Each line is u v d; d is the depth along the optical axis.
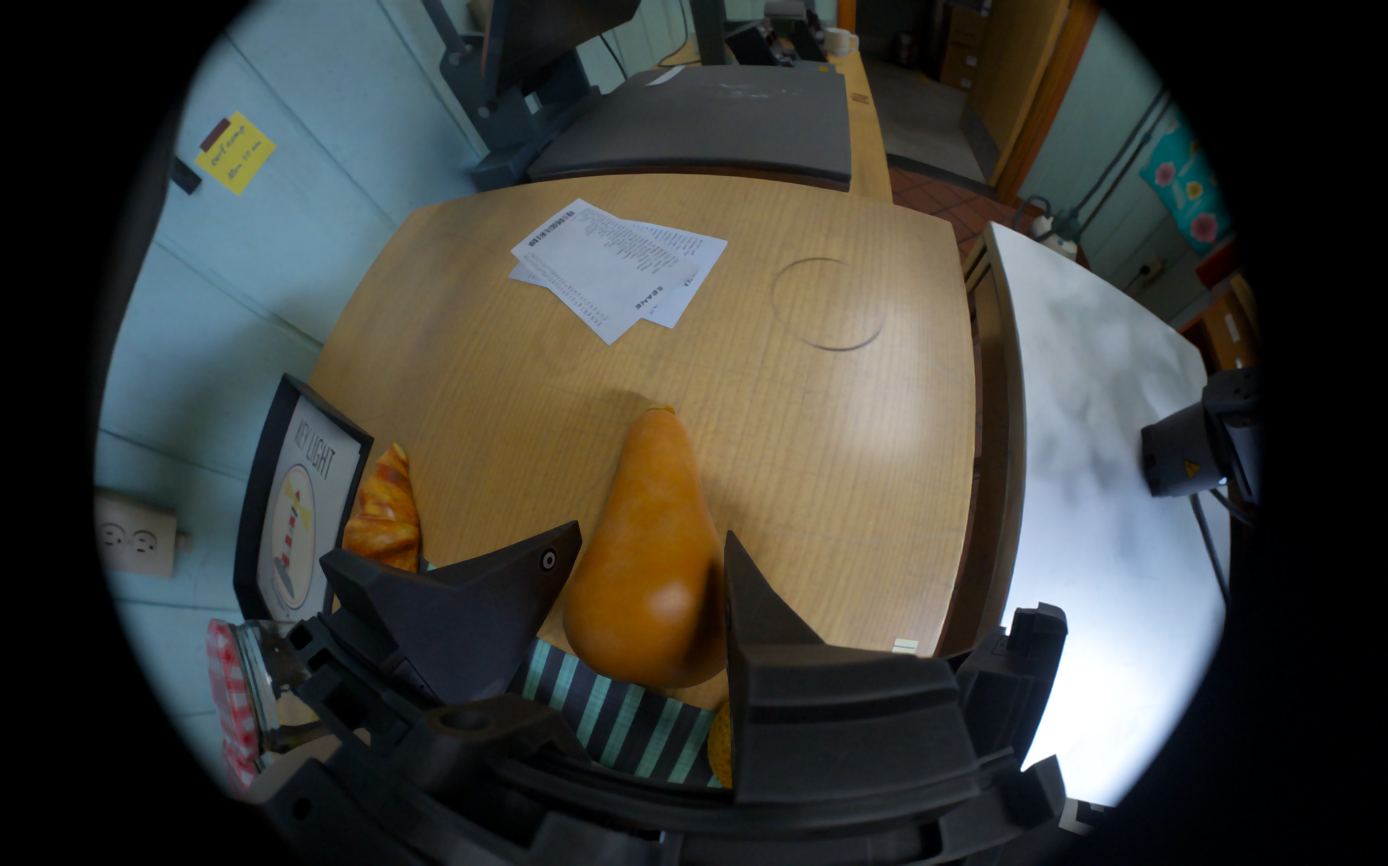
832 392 0.169
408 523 0.172
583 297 0.220
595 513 0.171
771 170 0.282
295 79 0.118
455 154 0.402
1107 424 0.115
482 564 0.082
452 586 0.069
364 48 0.167
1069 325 0.143
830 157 0.263
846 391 0.168
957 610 0.148
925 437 0.151
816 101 0.315
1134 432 0.104
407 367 0.242
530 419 0.197
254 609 0.176
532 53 0.232
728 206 0.230
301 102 0.143
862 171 0.414
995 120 0.980
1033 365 0.143
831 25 0.666
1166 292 0.392
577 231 0.249
